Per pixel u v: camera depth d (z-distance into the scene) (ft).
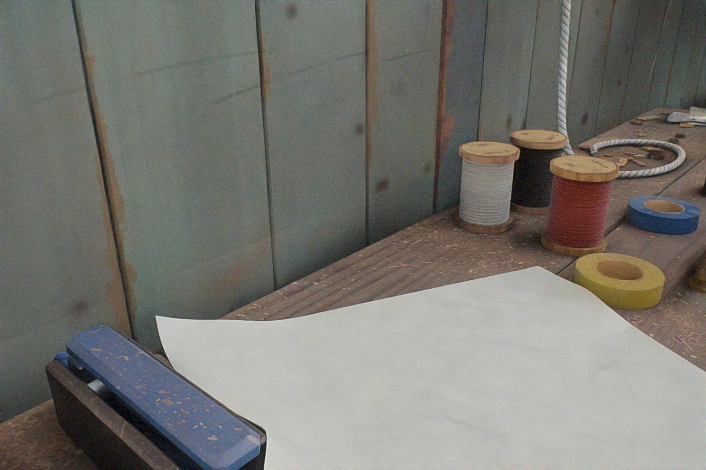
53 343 1.441
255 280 1.887
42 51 1.255
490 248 2.015
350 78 1.974
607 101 3.777
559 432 1.203
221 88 1.608
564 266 1.905
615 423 1.226
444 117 2.444
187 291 1.699
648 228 2.133
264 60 1.693
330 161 2.006
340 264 1.912
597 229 1.939
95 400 0.943
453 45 2.359
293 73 1.785
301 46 1.781
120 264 1.533
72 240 1.410
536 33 2.850
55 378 1.007
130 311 1.583
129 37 1.384
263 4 1.641
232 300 1.836
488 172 2.057
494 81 2.669
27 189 1.304
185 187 1.604
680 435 1.193
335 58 1.899
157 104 1.480
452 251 1.995
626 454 1.147
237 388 1.266
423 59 2.242
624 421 1.231
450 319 1.600
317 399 1.302
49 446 1.043
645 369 1.392
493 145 2.152
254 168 1.765
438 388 1.333
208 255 1.721
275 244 1.914
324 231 2.075
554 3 2.908
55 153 1.329
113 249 1.495
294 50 1.765
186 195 1.613
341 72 1.935
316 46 1.826
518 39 2.732
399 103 2.203
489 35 2.539
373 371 1.393
